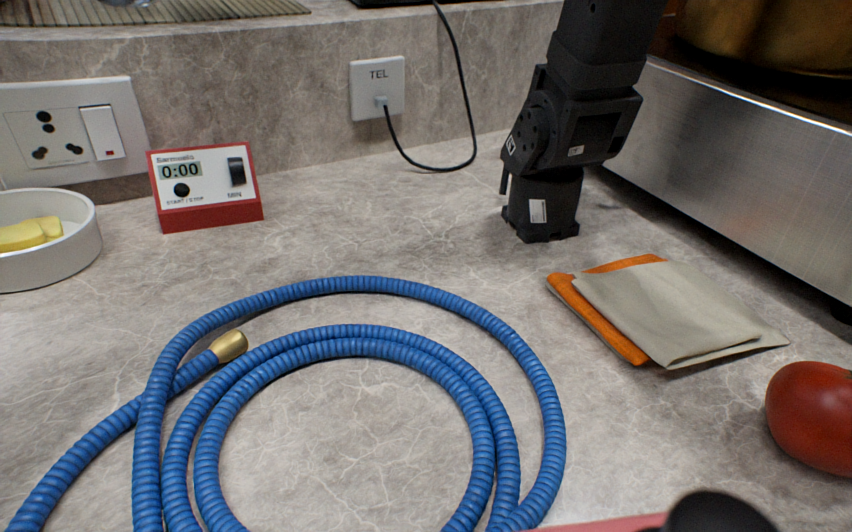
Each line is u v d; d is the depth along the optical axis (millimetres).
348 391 383
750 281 496
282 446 348
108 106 510
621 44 406
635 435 363
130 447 345
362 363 403
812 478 345
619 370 407
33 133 498
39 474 331
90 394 375
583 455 350
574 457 348
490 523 301
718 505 120
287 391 381
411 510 318
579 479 337
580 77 416
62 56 488
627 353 403
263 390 381
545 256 516
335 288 458
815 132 419
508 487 316
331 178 620
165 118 546
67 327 424
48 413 363
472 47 655
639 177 565
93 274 474
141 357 402
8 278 443
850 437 314
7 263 435
